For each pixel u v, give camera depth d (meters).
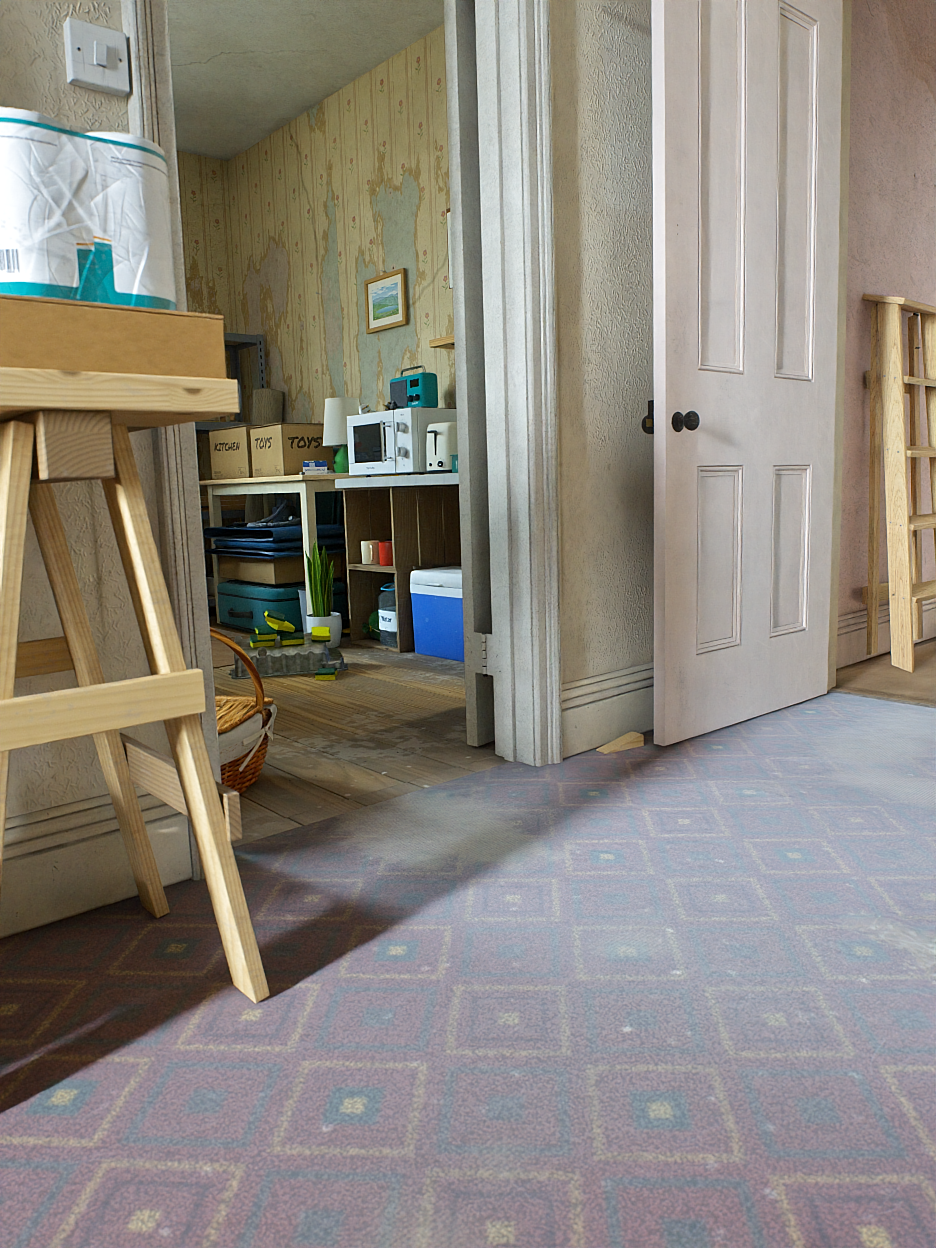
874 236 3.011
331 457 4.164
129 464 0.990
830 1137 0.894
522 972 1.226
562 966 1.238
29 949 1.322
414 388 3.677
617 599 2.278
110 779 1.370
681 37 2.014
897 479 2.970
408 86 3.823
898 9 2.991
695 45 2.047
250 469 4.276
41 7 1.280
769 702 2.512
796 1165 0.859
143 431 1.443
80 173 0.961
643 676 2.352
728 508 2.320
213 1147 0.908
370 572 3.924
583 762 2.145
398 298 4.026
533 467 2.018
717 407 2.229
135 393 0.957
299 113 4.442
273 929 1.367
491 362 2.068
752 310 2.284
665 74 1.992
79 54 1.298
